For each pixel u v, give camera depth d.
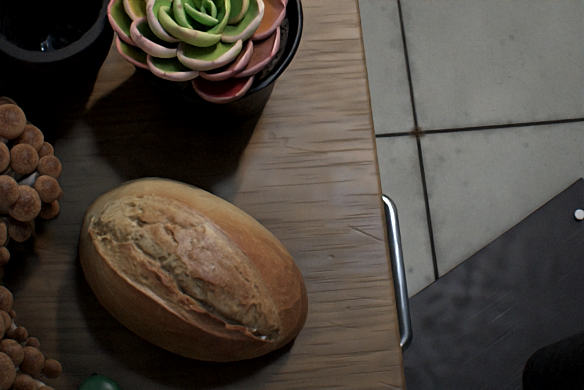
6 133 0.545
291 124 0.658
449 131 1.635
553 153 1.639
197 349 0.540
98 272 0.541
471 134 1.636
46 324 0.583
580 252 1.560
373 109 1.634
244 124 0.654
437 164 1.608
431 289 1.509
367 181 0.648
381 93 1.648
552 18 1.744
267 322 0.548
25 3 0.620
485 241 1.563
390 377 0.596
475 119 1.648
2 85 0.626
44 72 0.577
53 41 0.650
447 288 1.512
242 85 0.558
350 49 0.685
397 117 1.634
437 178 1.598
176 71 0.552
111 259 0.536
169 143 0.642
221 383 0.582
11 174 0.557
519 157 1.629
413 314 1.489
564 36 1.732
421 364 1.458
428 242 1.552
